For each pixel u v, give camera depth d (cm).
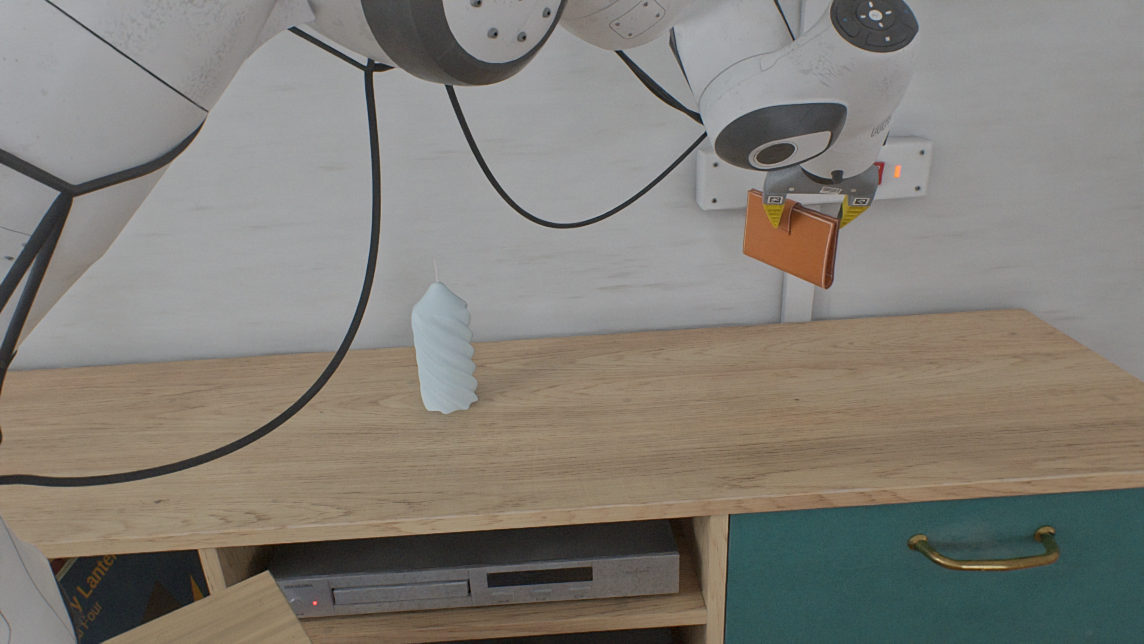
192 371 107.6
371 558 81.8
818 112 63.7
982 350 100.5
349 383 101.5
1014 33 100.0
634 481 77.6
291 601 80.0
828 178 78.5
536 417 90.6
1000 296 114.1
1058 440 80.3
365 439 88.0
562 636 88.0
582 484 77.6
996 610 81.5
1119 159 106.8
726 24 66.5
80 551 74.1
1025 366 95.8
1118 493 76.3
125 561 102.0
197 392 101.5
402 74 99.4
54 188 29.0
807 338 106.8
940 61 101.1
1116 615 82.4
